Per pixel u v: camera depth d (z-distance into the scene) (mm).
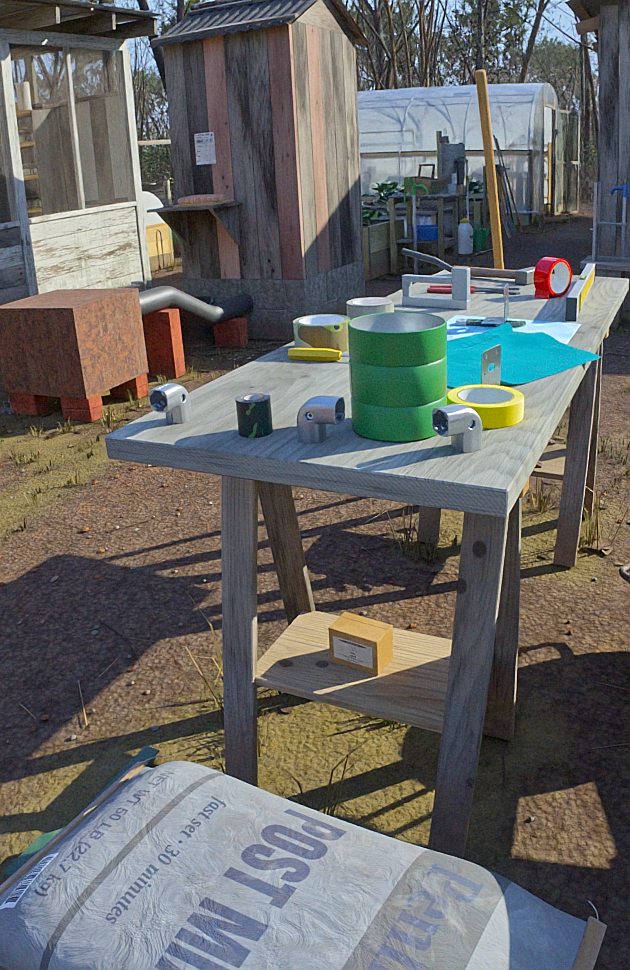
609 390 3670
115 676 1804
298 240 4578
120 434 1083
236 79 4307
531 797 1384
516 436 996
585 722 1564
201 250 4897
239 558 1313
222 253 4841
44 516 2651
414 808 1384
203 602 2096
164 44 4341
